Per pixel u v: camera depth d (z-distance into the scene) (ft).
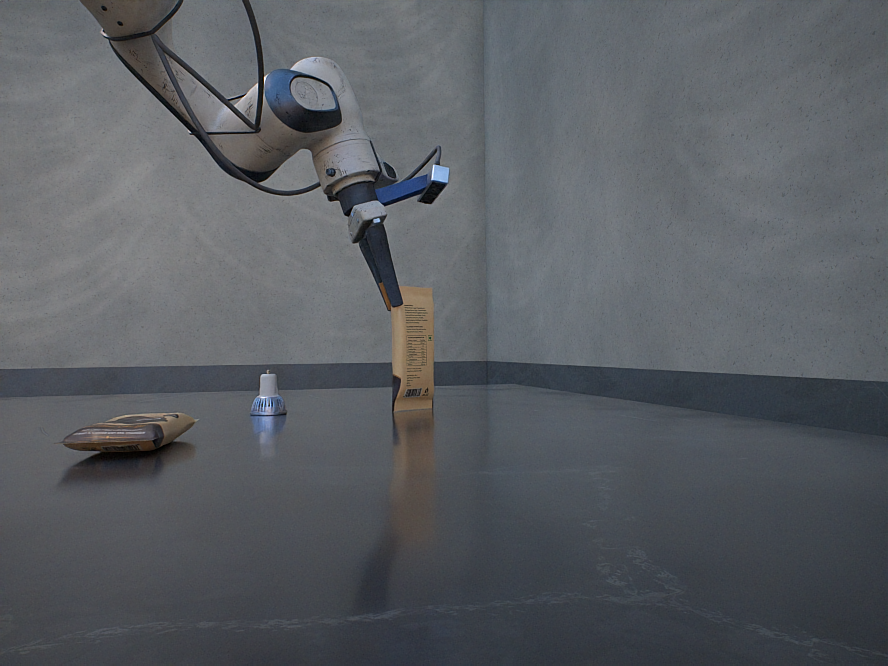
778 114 3.423
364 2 7.651
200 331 7.145
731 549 0.975
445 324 7.814
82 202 6.889
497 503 1.271
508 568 0.899
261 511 1.230
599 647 0.662
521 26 6.815
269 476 1.568
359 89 7.617
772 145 3.463
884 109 2.846
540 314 6.381
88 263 6.891
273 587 0.838
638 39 4.692
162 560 0.952
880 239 2.864
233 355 7.223
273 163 3.038
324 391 4.665
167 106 2.906
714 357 3.913
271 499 1.327
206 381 7.147
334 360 7.488
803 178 3.266
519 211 6.893
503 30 7.327
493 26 7.645
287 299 7.374
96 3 2.479
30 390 6.736
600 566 0.904
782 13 3.398
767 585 0.829
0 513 1.247
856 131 2.978
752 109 3.603
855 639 0.679
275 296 7.343
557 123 5.988
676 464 1.669
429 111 7.816
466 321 7.878
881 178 2.859
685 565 0.905
